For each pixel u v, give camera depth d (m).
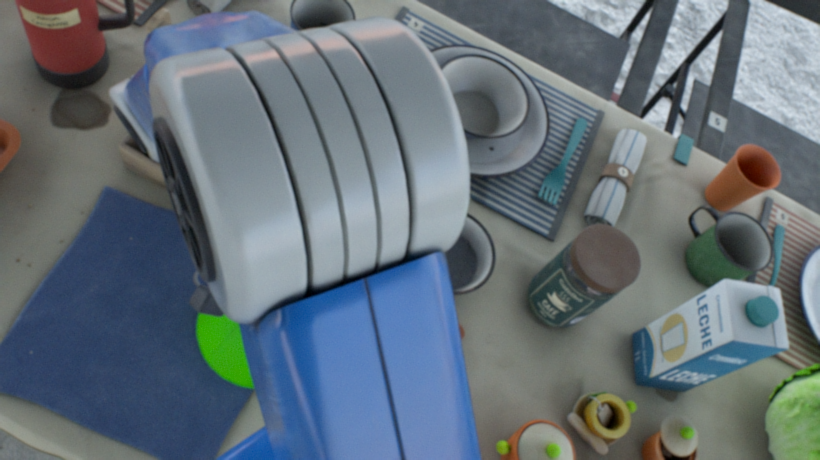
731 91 1.291
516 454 0.754
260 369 0.261
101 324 0.782
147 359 0.777
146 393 0.761
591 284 0.781
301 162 0.210
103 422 0.738
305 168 0.210
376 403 0.252
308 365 0.237
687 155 1.087
